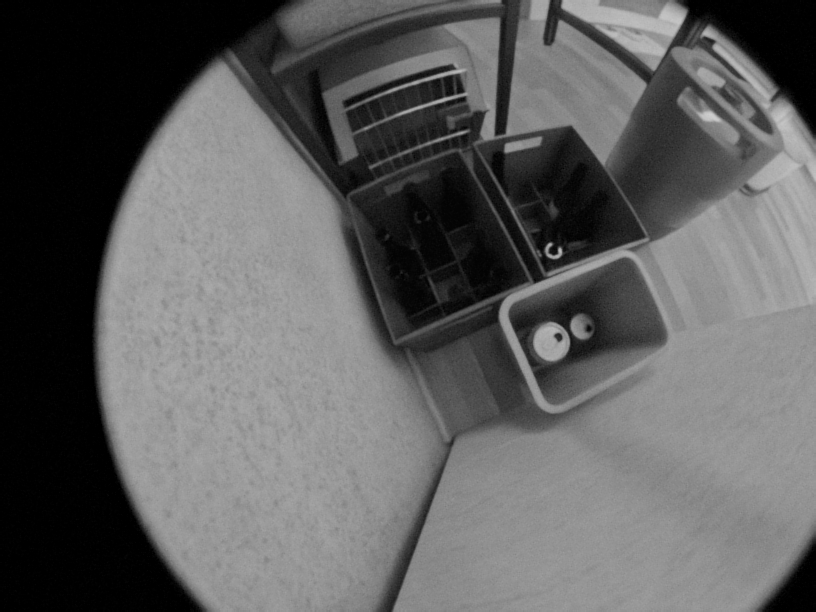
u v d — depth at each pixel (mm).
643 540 99
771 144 189
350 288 368
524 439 358
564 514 157
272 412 133
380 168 545
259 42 159
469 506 226
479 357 604
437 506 249
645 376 358
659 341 327
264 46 176
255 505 88
